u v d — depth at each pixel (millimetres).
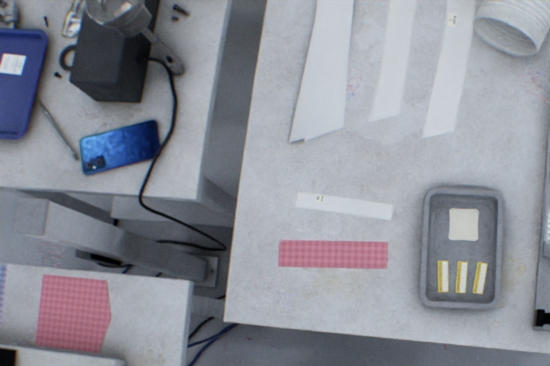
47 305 1336
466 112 1340
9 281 1340
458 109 1338
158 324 1336
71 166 1333
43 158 1334
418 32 1349
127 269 2117
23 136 1336
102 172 1332
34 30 1324
